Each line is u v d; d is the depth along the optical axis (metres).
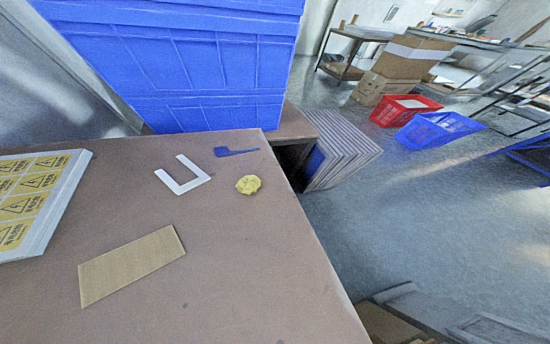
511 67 2.873
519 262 0.918
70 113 0.577
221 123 0.501
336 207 1.067
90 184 0.271
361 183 1.233
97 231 0.222
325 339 0.169
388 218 1.043
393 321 0.560
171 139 0.369
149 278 0.191
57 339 0.154
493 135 1.952
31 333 0.155
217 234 0.233
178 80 0.349
